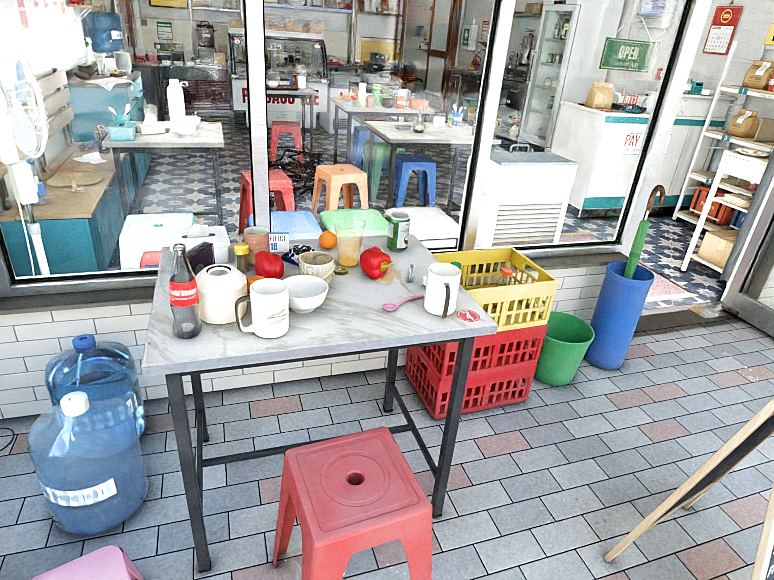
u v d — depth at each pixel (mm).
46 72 3180
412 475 1157
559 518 1608
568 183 2409
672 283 3290
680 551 1530
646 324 2784
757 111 4073
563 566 1460
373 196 4294
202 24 7214
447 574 1413
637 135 4110
